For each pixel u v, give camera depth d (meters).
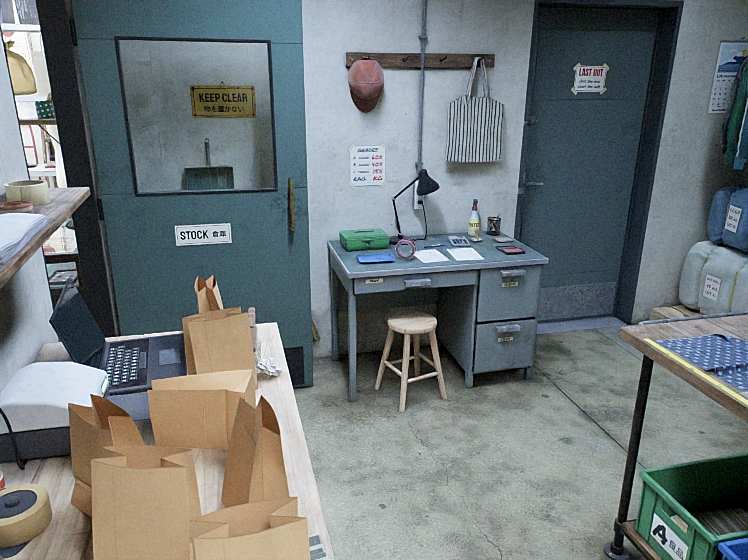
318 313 3.632
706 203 4.069
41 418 1.275
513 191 3.691
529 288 3.246
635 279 4.129
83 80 2.619
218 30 2.684
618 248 4.191
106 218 2.820
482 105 3.401
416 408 3.175
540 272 3.252
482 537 2.313
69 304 1.635
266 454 1.077
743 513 2.159
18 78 3.972
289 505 0.882
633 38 3.722
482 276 3.152
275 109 2.849
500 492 2.557
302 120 2.895
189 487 1.022
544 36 3.580
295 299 3.178
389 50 3.245
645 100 3.878
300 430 1.424
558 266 4.116
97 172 2.748
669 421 3.086
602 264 4.199
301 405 3.195
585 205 4.015
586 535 2.331
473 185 3.614
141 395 1.458
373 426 3.013
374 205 3.501
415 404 3.213
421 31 3.254
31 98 3.929
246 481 1.054
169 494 0.963
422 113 3.376
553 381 3.463
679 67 3.699
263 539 0.830
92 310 2.925
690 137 3.875
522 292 3.244
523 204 3.900
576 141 3.851
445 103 3.412
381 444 2.871
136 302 2.979
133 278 2.938
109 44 2.600
